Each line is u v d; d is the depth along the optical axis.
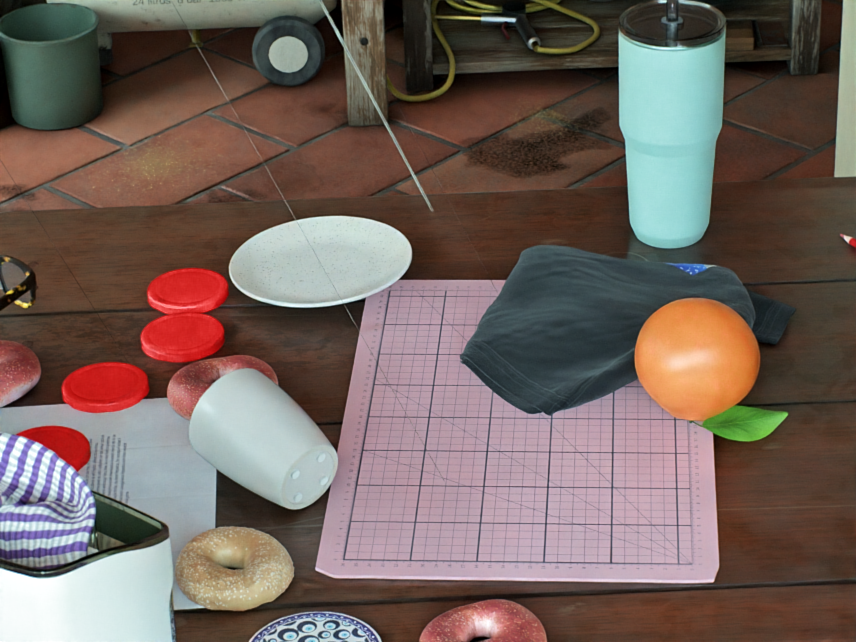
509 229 2.346
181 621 1.837
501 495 1.958
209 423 1.952
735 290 2.173
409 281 2.258
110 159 4.288
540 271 2.199
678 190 2.265
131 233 2.363
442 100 4.452
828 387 2.088
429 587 1.862
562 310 2.137
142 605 1.631
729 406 1.997
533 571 1.870
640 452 2.005
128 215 2.395
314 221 2.333
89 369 2.133
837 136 3.129
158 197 4.160
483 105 4.428
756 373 1.999
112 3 4.464
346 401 2.093
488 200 2.398
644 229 2.298
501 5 4.685
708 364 1.966
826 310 2.198
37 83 4.346
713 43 2.200
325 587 1.866
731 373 1.973
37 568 1.631
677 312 1.987
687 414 1.999
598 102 4.423
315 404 2.090
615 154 4.245
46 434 2.043
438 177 4.192
